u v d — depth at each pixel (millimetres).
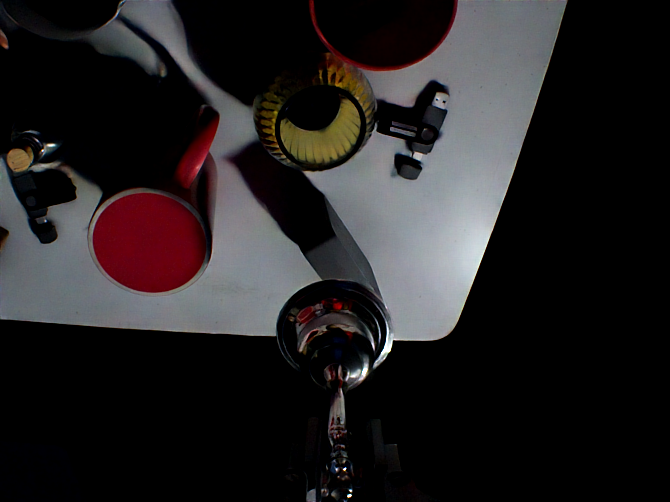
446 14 271
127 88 349
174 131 371
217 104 370
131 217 307
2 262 409
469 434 2530
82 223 404
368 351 317
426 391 2271
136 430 2148
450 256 485
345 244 397
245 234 438
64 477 1132
